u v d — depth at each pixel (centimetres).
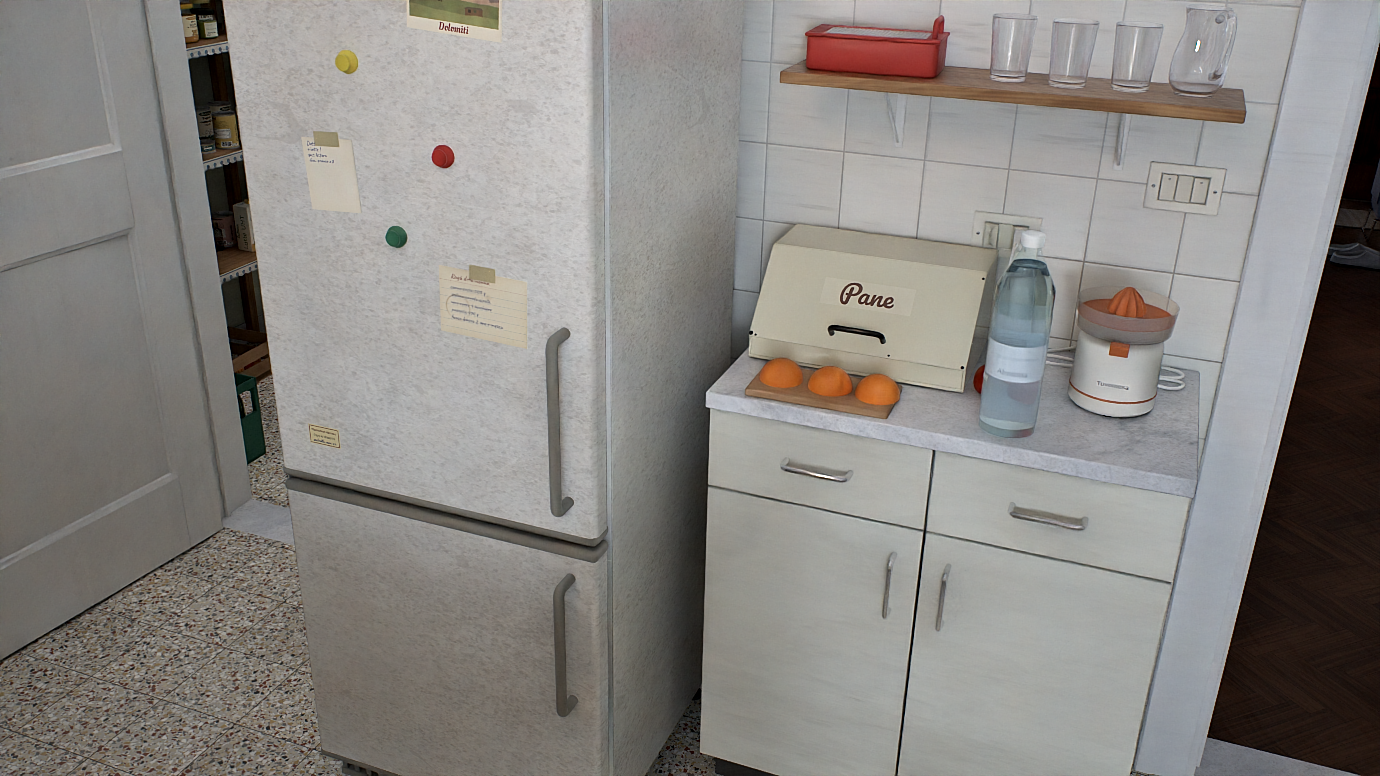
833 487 198.3
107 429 282.5
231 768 239.9
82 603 285.7
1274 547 325.3
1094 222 208.7
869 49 196.1
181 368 298.2
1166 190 201.4
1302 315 200.6
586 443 179.1
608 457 186.5
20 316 256.6
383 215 177.5
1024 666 197.3
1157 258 207.0
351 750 227.0
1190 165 198.9
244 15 173.4
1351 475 364.6
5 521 263.3
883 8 208.6
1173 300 208.6
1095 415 193.3
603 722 202.3
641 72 171.7
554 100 159.8
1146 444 184.0
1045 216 211.5
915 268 205.8
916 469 191.3
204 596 294.4
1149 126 199.6
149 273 283.8
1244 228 200.0
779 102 222.0
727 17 200.5
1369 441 386.5
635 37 167.8
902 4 207.2
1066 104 184.3
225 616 287.0
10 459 261.3
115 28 262.7
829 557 203.7
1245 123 194.0
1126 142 201.2
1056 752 201.2
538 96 160.5
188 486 308.0
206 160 369.9
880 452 192.6
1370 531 334.1
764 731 223.5
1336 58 184.8
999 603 194.7
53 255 260.9
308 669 269.2
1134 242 207.5
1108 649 190.4
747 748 226.6
